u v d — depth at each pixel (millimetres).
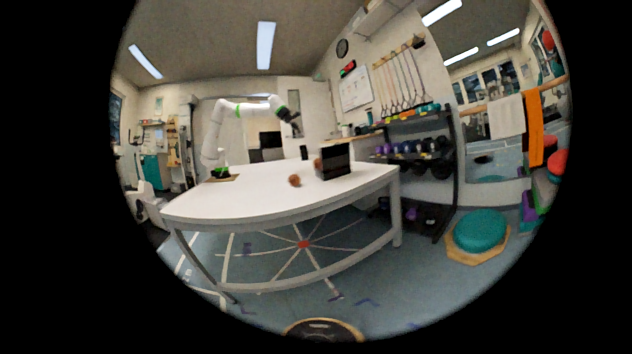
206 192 461
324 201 492
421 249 528
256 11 1370
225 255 425
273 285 232
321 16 1816
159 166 954
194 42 1267
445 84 950
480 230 312
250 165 1504
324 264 577
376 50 1614
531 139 236
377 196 1363
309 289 325
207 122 2194
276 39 2091
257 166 1415
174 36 858
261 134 1958
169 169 1301
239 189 604
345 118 2332
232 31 1524
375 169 797
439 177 892
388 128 1550
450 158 916
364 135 1552
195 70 1906
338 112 2520
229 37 1611
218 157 761
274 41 2126
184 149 1728
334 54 2521
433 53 1003
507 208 313
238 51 2033
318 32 2181
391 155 1080
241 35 1692
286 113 927
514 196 297
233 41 1738
